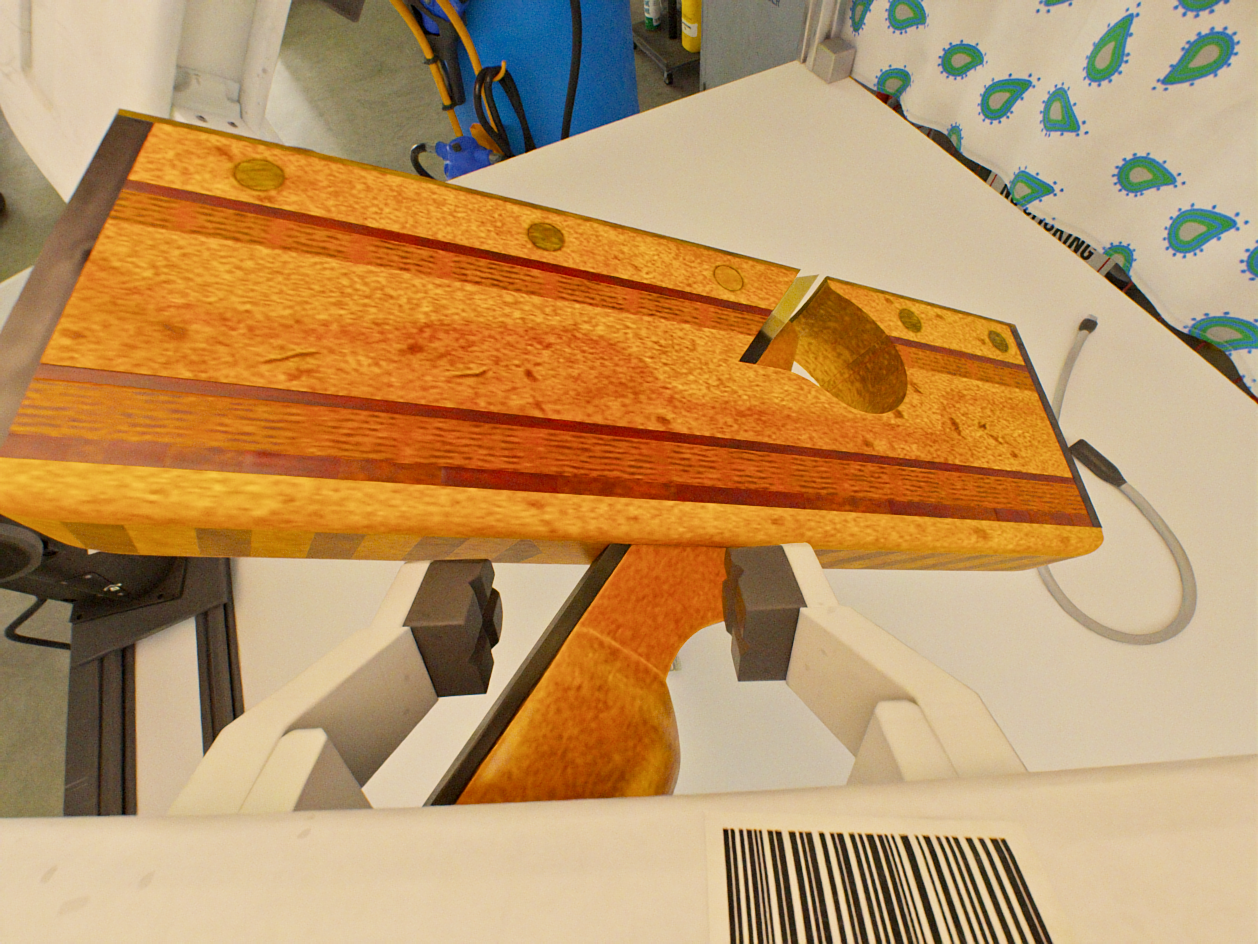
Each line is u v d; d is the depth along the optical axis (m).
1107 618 0.381
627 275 0.121
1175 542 0.394
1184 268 0.469
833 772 0.353
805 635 0.078
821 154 0.643
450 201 0.112
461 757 0.080
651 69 2.184
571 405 0.102
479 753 0.078
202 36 0.142
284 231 0.096
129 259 0.084
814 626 0.076
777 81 0.722
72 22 0.136
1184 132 0.435
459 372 0.097
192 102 0.149
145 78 0.135
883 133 0.652
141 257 0.085
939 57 0.592
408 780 0.371
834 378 0.165
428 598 0.082
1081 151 0.502
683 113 0.704
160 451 0.075
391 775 0.373
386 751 0.078
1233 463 0.426
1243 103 0.396
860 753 0.066
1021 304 0.516
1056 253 0.542
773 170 0.636
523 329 0.105
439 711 0.390
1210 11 0.384
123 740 0.389
